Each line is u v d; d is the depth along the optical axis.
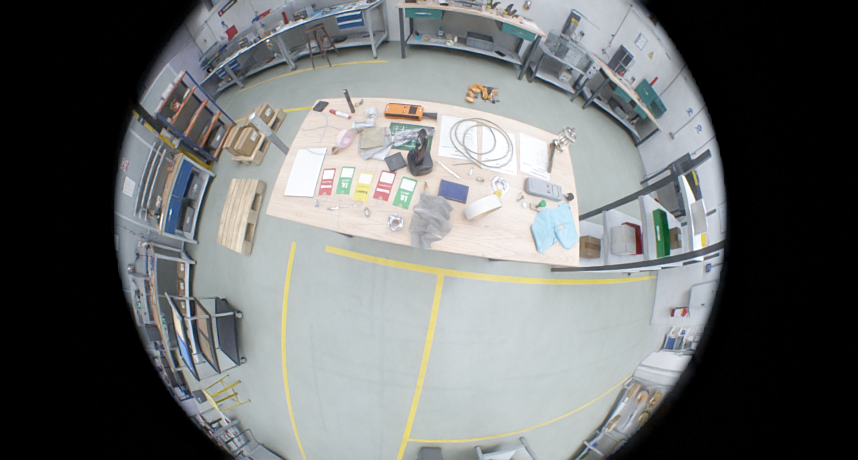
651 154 1.549
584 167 1.699
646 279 1.288
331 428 0.920
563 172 0.650
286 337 1.215
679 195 0.734
